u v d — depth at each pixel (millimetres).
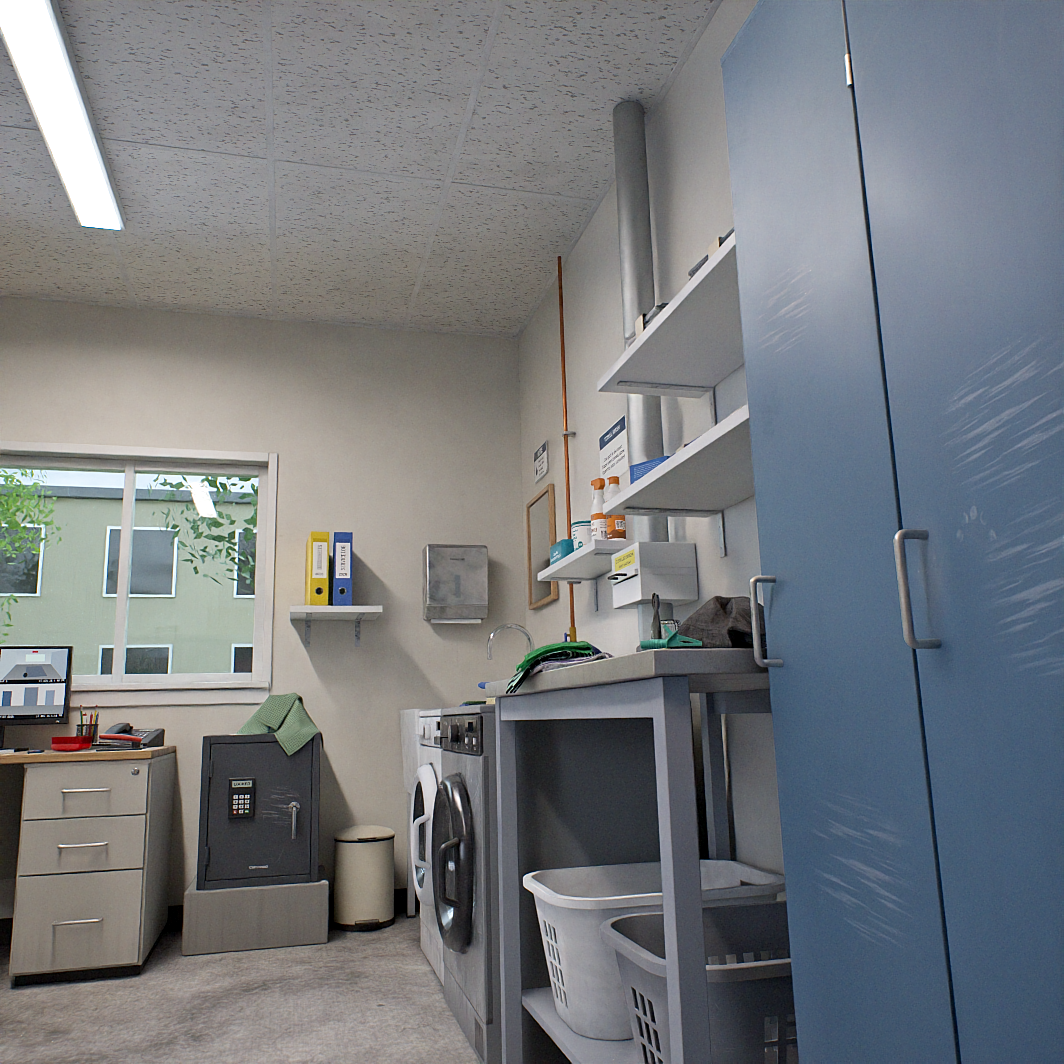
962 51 884
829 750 1072
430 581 4125
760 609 1286
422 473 4352
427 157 3107
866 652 1008
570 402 3721
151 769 3163
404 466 4336
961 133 883
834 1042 1048
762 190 1260
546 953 1936
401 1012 2591
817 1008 1083
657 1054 1358
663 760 1216
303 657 4045
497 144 3049
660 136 2857
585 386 3534
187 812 3802
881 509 988
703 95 2558
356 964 3118
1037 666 777
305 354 4320
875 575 996
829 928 1063
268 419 4213
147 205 3347
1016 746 798
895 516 965
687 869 1185
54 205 3330
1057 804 754
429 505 4330
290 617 3968
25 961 2941
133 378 4093
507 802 2132
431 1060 2219
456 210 3437
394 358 4430
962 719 862
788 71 1200
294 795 3515
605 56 2656
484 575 4195
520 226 3562
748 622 1266
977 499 850
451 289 4067
